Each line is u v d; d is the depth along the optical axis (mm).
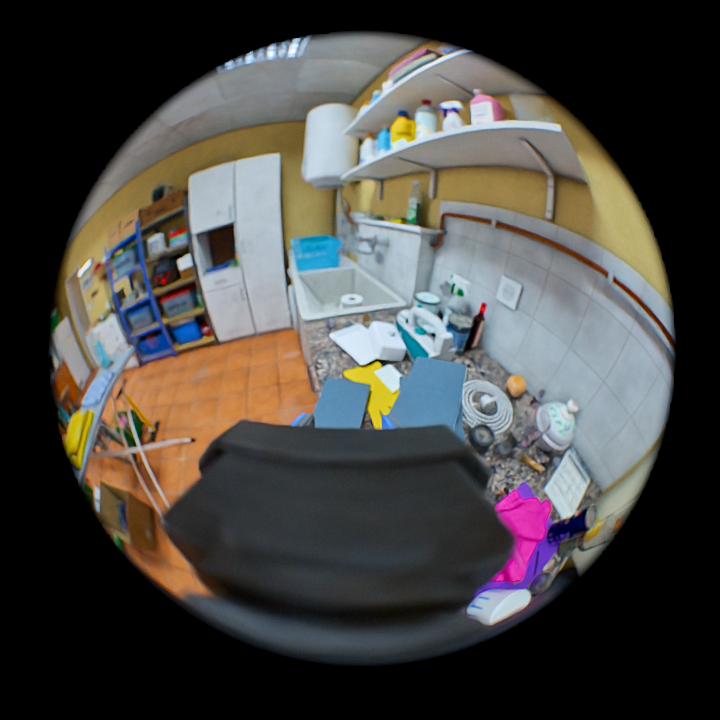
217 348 2012
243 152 1195
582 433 275
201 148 868
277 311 2129
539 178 246
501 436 382
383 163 632
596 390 245
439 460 54
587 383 276
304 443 62
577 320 297
